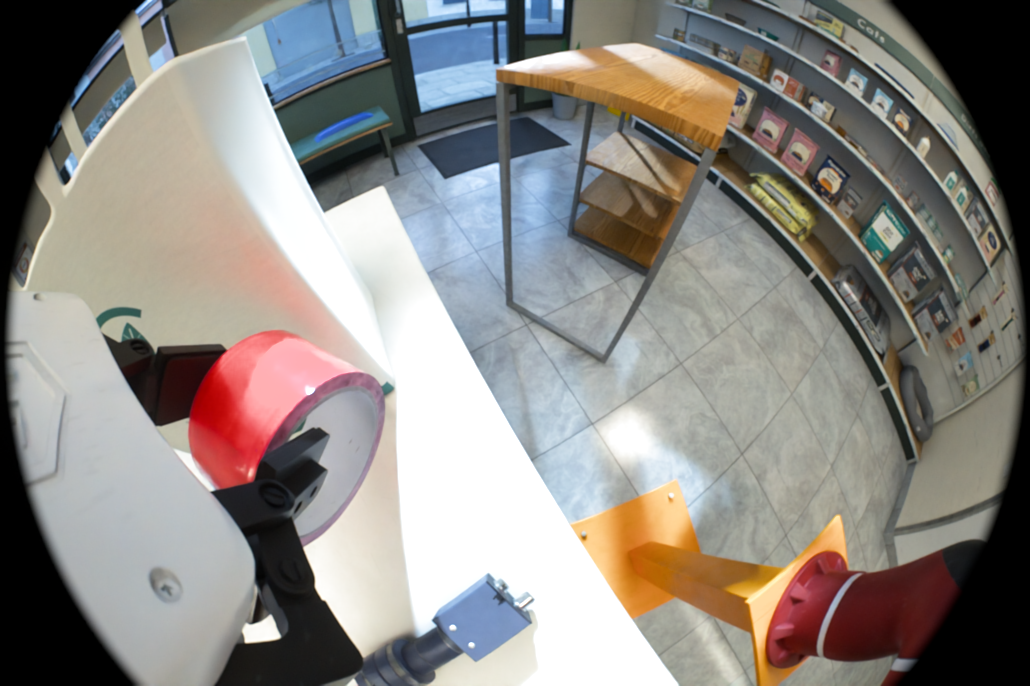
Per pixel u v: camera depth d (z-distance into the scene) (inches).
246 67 2.91
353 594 6.98
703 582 18.09
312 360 4.25
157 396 2.28
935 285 25.00
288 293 4.86
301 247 5.51
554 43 73.03
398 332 11.19
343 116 66.15
